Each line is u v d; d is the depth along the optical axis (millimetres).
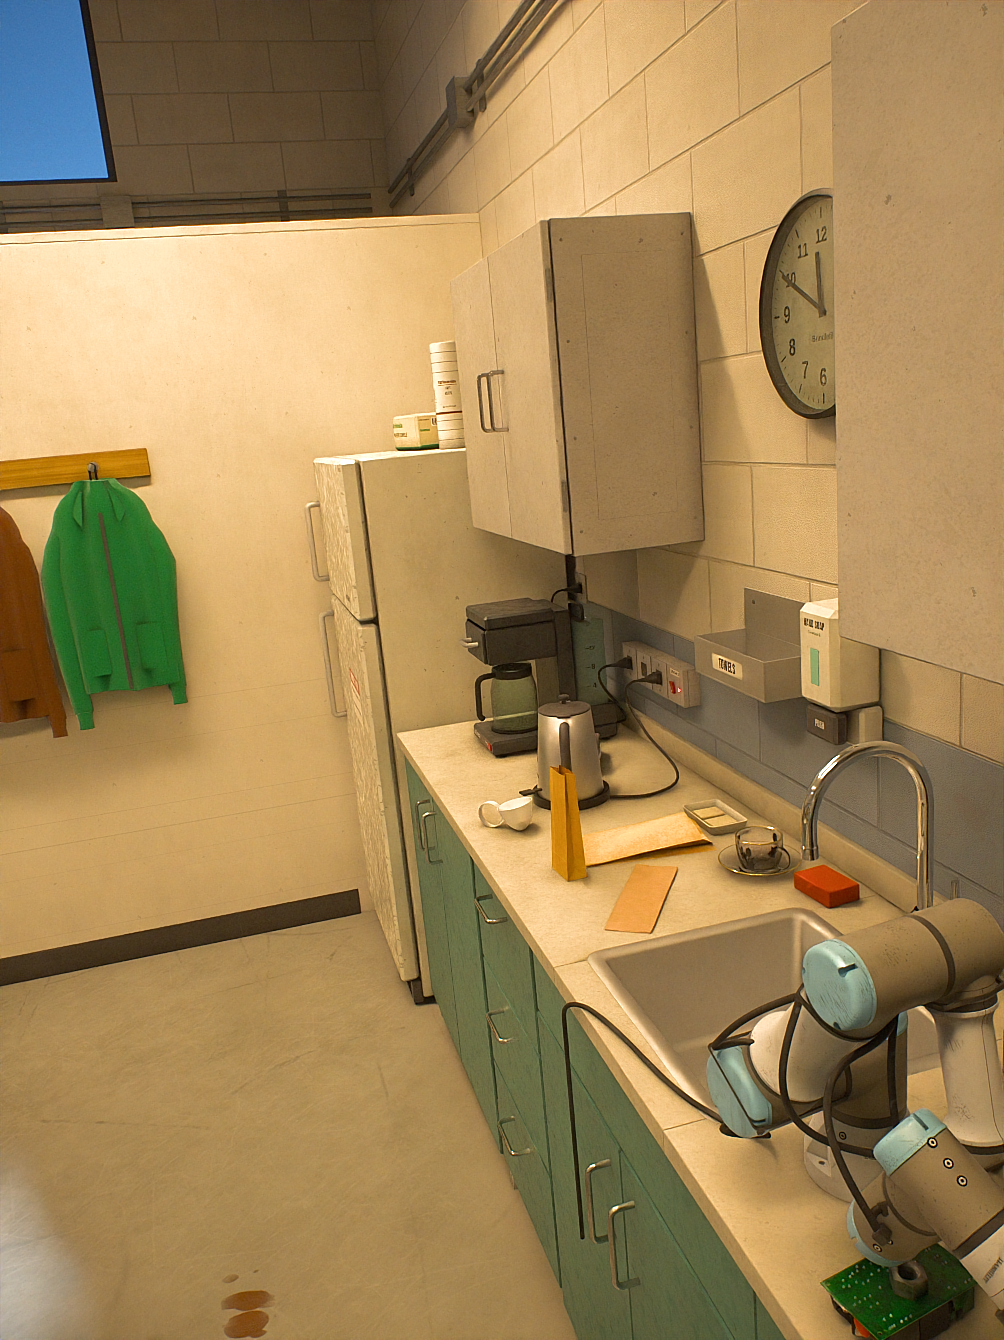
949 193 965
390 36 4440
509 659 2653
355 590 2964
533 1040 1956
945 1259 1001
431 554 2996
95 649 3421
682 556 2403
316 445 3576
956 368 991
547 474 2231
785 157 1772
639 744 2715
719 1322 1219
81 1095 2997
